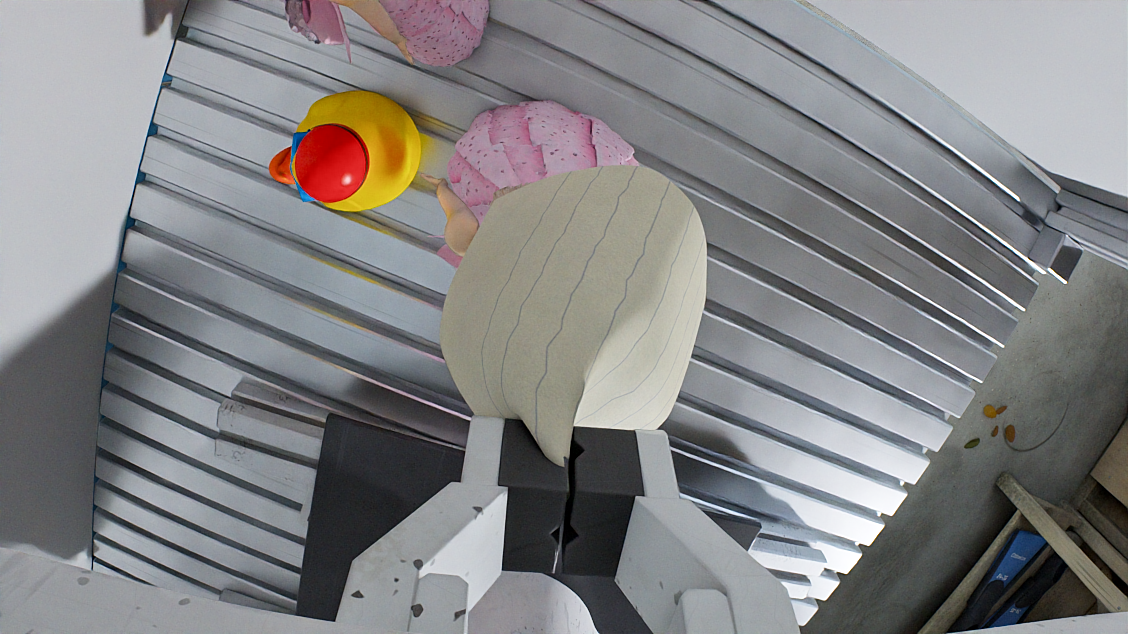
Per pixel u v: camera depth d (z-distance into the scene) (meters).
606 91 0.379
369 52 0.364
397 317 0.427
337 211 0.400
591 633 0.461
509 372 0.105
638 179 0.135
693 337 0.148
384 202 0.371
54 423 0.372
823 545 0.515
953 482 1.457
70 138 0.285
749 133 0.391
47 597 0.052
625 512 0.093
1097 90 0.216
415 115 0.391
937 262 0.439
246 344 0.429
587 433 0.102
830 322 0.440
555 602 0.440
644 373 0.120
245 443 0.418
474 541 0.086
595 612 0.469
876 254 0.423
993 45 0.248
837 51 0.372
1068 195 0.396
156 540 0.496
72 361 0.376
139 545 0.495
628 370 0.117
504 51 0.368
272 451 0.422
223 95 0.368
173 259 0.404
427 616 0.069
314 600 0.458
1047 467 1.467
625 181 0.135
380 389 0.445
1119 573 1.256
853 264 0.437
